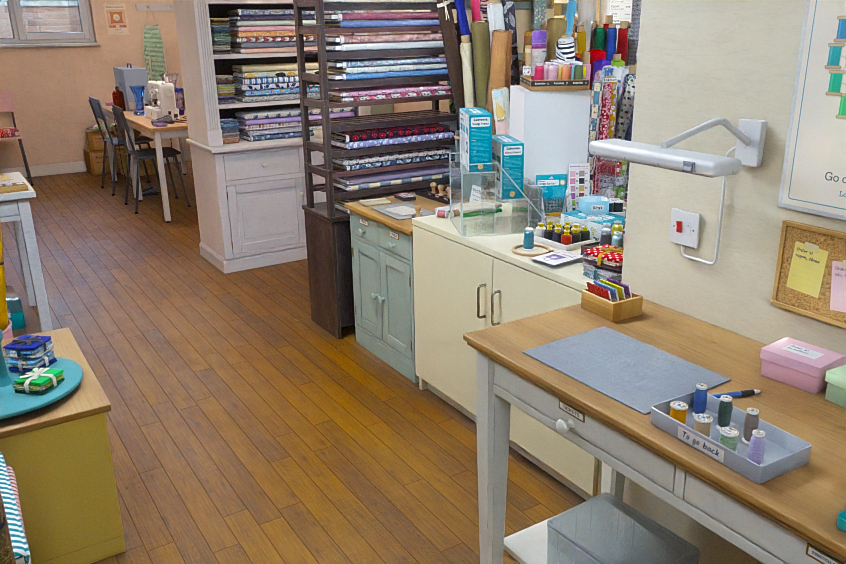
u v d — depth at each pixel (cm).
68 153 817.9
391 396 333.5
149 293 462.2
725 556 205.3
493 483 197.1
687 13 184.4
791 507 122.5
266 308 435.9
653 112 198.2
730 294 188.5
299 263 514.2
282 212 505.8
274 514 256.0
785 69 166.4
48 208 671.3
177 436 304.4
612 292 197.3
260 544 241.7
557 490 266.6
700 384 147.5
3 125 780.4
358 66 360.4
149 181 770.4
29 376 223.1
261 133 498.0
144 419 317.7
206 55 464.5
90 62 806.5
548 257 255.6
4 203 378.8
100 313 432.1
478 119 275.2
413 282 329.9
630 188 209.4
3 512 150.5
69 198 707.4
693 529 213.0
